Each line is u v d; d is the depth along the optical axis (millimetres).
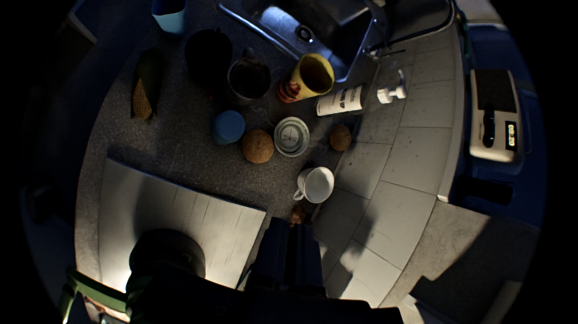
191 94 297
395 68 427
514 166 121
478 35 232
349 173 439
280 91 347
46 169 503
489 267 100
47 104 406
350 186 417
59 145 578
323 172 409
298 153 396
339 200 428
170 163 304
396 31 473
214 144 336
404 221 263
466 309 97
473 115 214
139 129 264
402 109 362
